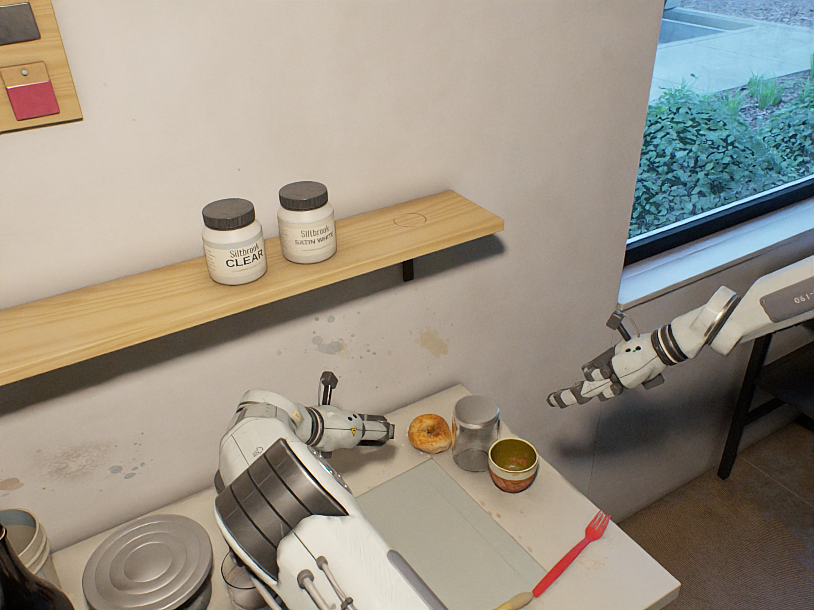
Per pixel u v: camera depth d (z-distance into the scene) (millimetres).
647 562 1145
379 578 540
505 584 1115
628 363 1066
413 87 1169
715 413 2309
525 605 1083
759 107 6137
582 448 1966
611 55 1371
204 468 1293
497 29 1206
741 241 2007
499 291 1501
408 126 1198
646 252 1921
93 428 1137
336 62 1079
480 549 1173
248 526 560
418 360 1464
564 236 1533
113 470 1191
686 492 2398
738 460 2520
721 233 2052
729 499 2368
